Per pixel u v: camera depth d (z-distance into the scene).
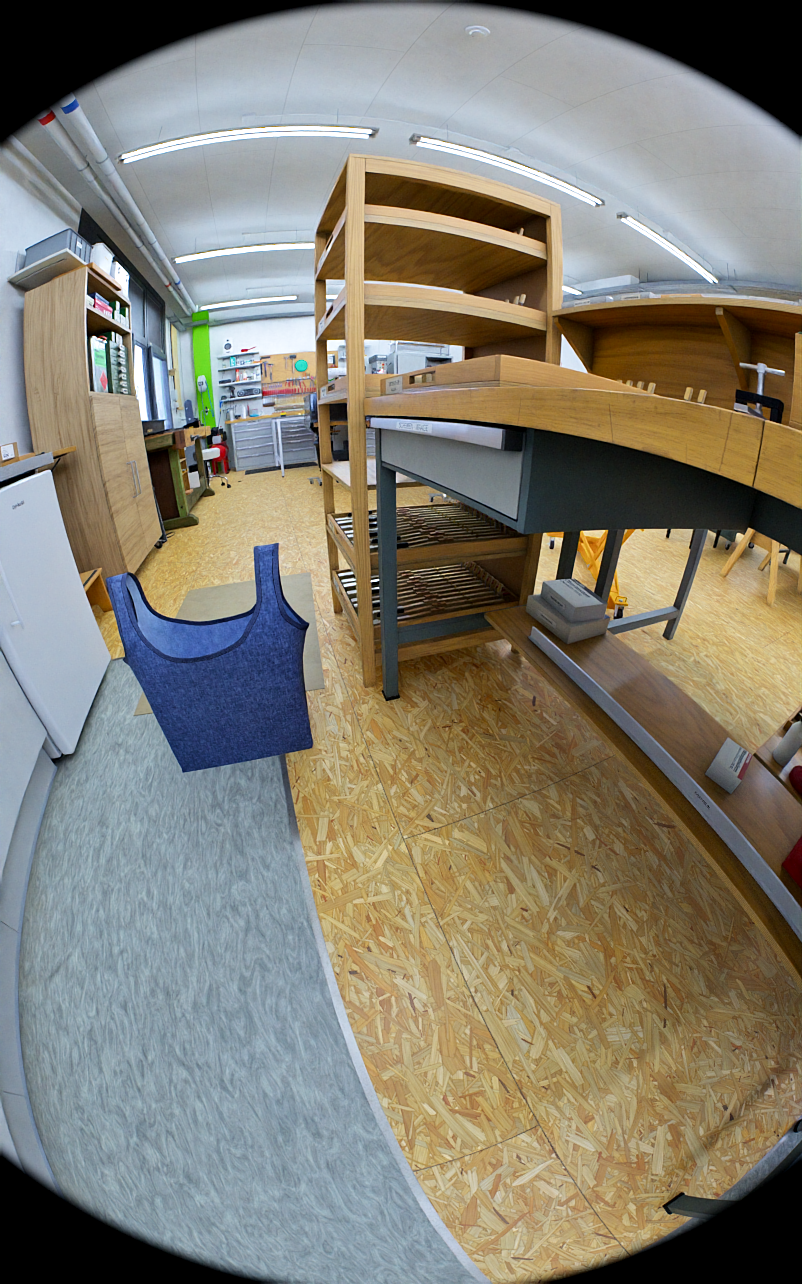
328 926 0.653
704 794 0.555
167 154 0.678
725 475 0.158
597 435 0.243
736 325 0.388
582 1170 0.172
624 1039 0.402
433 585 1.480
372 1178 0.210
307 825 0.854
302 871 0.754
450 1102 0.353
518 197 0.542
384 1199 0.166
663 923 0.592
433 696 1.244
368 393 0.816
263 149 0.969
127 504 1.877
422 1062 0.424
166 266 2.285
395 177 0.472
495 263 0.784
